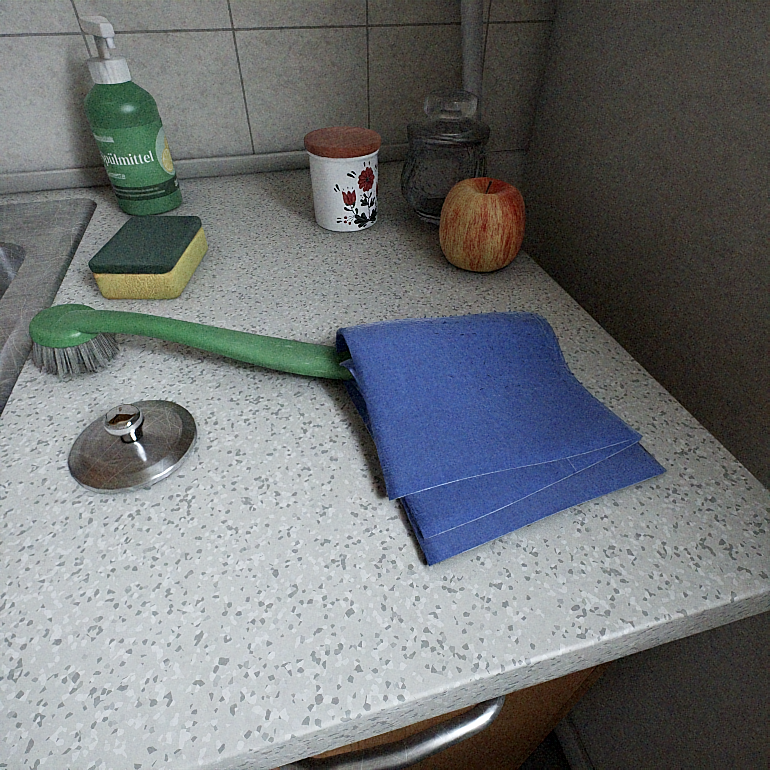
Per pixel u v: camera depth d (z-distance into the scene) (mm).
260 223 507
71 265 439
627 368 334
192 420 289
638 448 276
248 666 194
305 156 620
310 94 584
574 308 389
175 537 237
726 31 395
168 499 253
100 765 171
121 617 209
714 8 402
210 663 195
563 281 675
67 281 418
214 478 263
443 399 280
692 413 495
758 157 387
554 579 222
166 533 238
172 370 330
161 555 230
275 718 181
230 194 567
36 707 184
